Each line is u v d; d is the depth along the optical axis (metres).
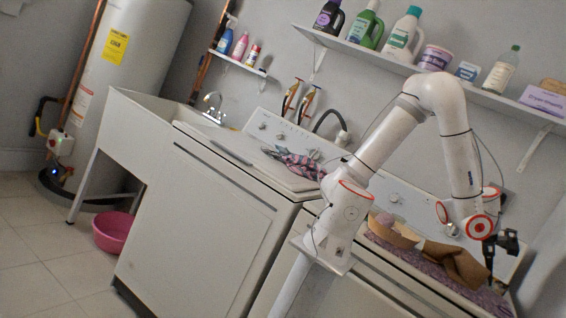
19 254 1.737
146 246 1.646
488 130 1.716
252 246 1.384
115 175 2.406
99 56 2.157
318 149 1.878
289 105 2.171
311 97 2.093
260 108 2.074
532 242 1.620
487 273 1.129
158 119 1.763
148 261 1.637
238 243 1.414
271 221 1.350
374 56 1.741
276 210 1.342
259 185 1.383
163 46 2.234
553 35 1.612
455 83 0.988
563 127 1.405
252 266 1.384
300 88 2.185
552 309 1.038
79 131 2.234
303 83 2.177
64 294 1.631
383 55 1.692
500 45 1.706
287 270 1.311
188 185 1.544
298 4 2.213
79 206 2.115
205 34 2.547
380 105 1.957
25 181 2.348
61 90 2.422
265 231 1.359
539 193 1.614
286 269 1.313
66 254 1.879
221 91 2.462
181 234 1.552
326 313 1.207
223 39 2.325
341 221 1.018
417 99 1.077
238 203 1.421
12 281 1.574
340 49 1.984
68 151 2.240
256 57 2.241
